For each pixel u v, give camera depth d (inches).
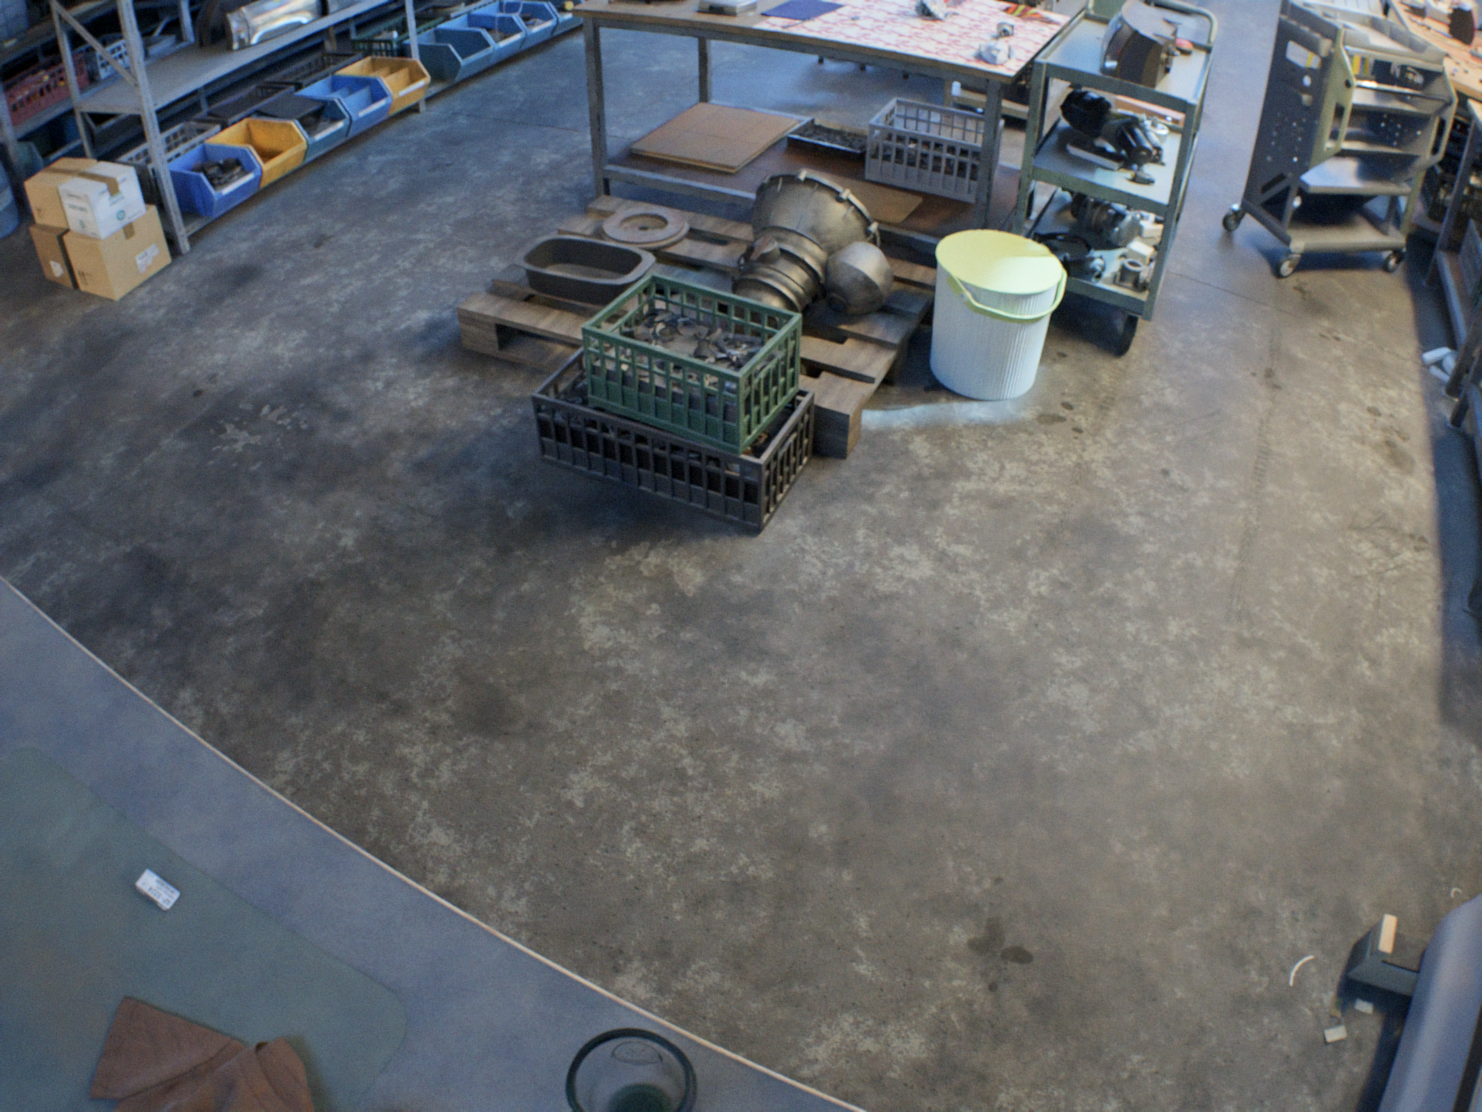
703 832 73.34
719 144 140.38
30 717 38.76
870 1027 61.98
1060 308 124.11
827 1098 28.93
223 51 140.03
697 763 77.72
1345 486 99.87
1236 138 174.57
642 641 86.48
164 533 96.50
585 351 91.26
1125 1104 56.21
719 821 74.00
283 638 86.57
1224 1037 58.77
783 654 85.31
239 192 143.28
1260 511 97.04
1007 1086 58.16
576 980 31.82
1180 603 88.32
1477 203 131.88
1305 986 60.62
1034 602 88.90
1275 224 132.22
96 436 108.98
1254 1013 59.75
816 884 70.08
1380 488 99.65
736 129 144.60
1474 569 90.15
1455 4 140.72
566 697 82.30
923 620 87.70
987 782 75.78
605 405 94.36
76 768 37.00
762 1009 63.21
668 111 172.16
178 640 86.17
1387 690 79.63
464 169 156.59
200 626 87.45
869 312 109.67
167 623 87.65
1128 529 95.36
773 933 67.36
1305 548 93.06
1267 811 71.96
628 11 118.27
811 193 104.37
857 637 86.49
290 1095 27.43
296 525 97.07
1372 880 66.15
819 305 113.21
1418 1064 47.68
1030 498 98.63
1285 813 71.65
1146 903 67.29
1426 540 93.51
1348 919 64.03
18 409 114.30
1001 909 67.93
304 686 82.76
